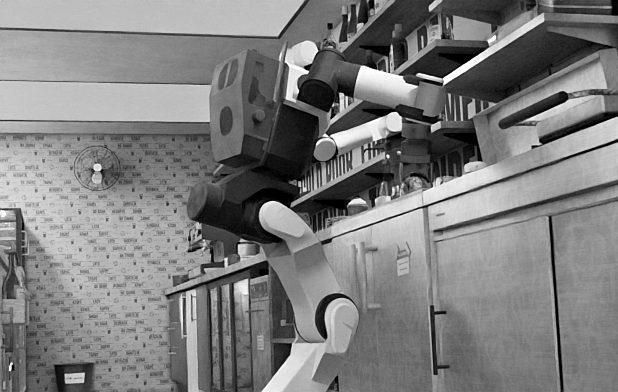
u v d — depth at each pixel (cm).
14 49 615.6
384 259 301.3
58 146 878.1
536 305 210.8
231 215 268.7
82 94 742.8
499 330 228.4
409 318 280.8
